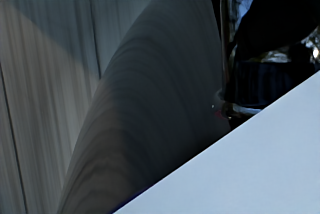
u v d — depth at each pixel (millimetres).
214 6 215
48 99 297
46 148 305
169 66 186
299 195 68
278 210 69
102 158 168
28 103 297
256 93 154
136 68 197
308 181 70
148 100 176
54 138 304
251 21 147
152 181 146
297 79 153
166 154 152
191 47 191
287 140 79
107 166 163
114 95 193
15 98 296
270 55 149
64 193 181
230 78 154
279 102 88
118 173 157
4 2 280
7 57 289
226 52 151
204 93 168
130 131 168
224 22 148
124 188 150
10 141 303
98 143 177
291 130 80
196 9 216
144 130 165
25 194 313
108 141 172
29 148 305
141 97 179
